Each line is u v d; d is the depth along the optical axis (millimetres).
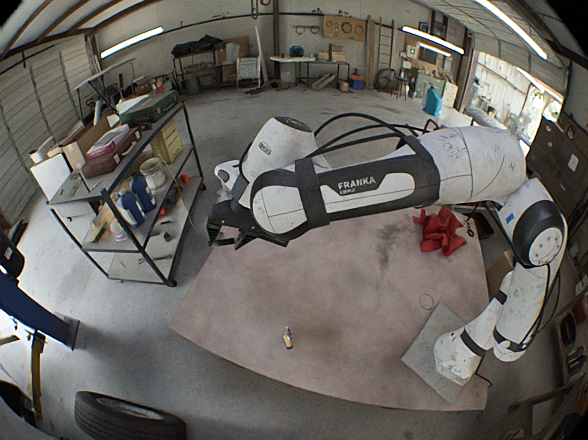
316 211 275
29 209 2504
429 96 4201
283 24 4438
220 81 5584
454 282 777
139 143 1176
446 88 4938
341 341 670
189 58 5019
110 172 981
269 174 294
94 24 2774
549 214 136
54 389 866
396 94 5280
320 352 651
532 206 163
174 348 1348
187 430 976
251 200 309
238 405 1128
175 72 4799
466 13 1994
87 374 1080
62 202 858
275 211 290
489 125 2834
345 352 646
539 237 151
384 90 5568
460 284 767
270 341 677
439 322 662
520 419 501
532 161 1784
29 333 731
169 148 1704
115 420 527
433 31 3759
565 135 926
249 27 4470
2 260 591
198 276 827
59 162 1410
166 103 1461
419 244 910
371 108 4209
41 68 1829
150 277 1536
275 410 1114
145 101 1443
